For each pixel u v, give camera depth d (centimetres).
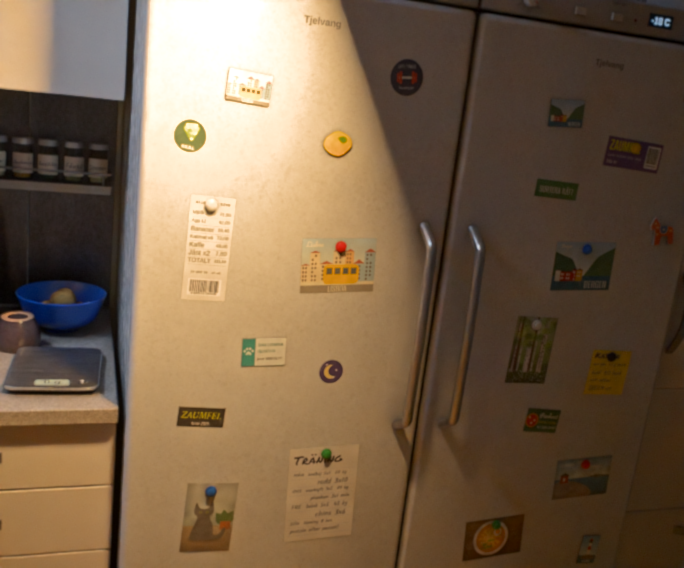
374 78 139.7
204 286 140.2
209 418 147.4
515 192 154.8
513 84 148.4
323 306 148.5
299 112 137.1
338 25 135.1
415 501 167.5
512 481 174.3
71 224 192.1
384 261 150.0
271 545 159.3
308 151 139.5
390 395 158.4
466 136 148.5
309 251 144.6
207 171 134.9
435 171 148.2
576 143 156.1
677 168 165.3
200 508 151.9
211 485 151.3
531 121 151.7
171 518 150.6
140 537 149.7
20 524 146.6
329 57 136.1
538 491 177.4
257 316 144.9
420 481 166.5
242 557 157.9
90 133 187.8
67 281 189.2
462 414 165.2
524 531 179.3
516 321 163.1
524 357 166.1
